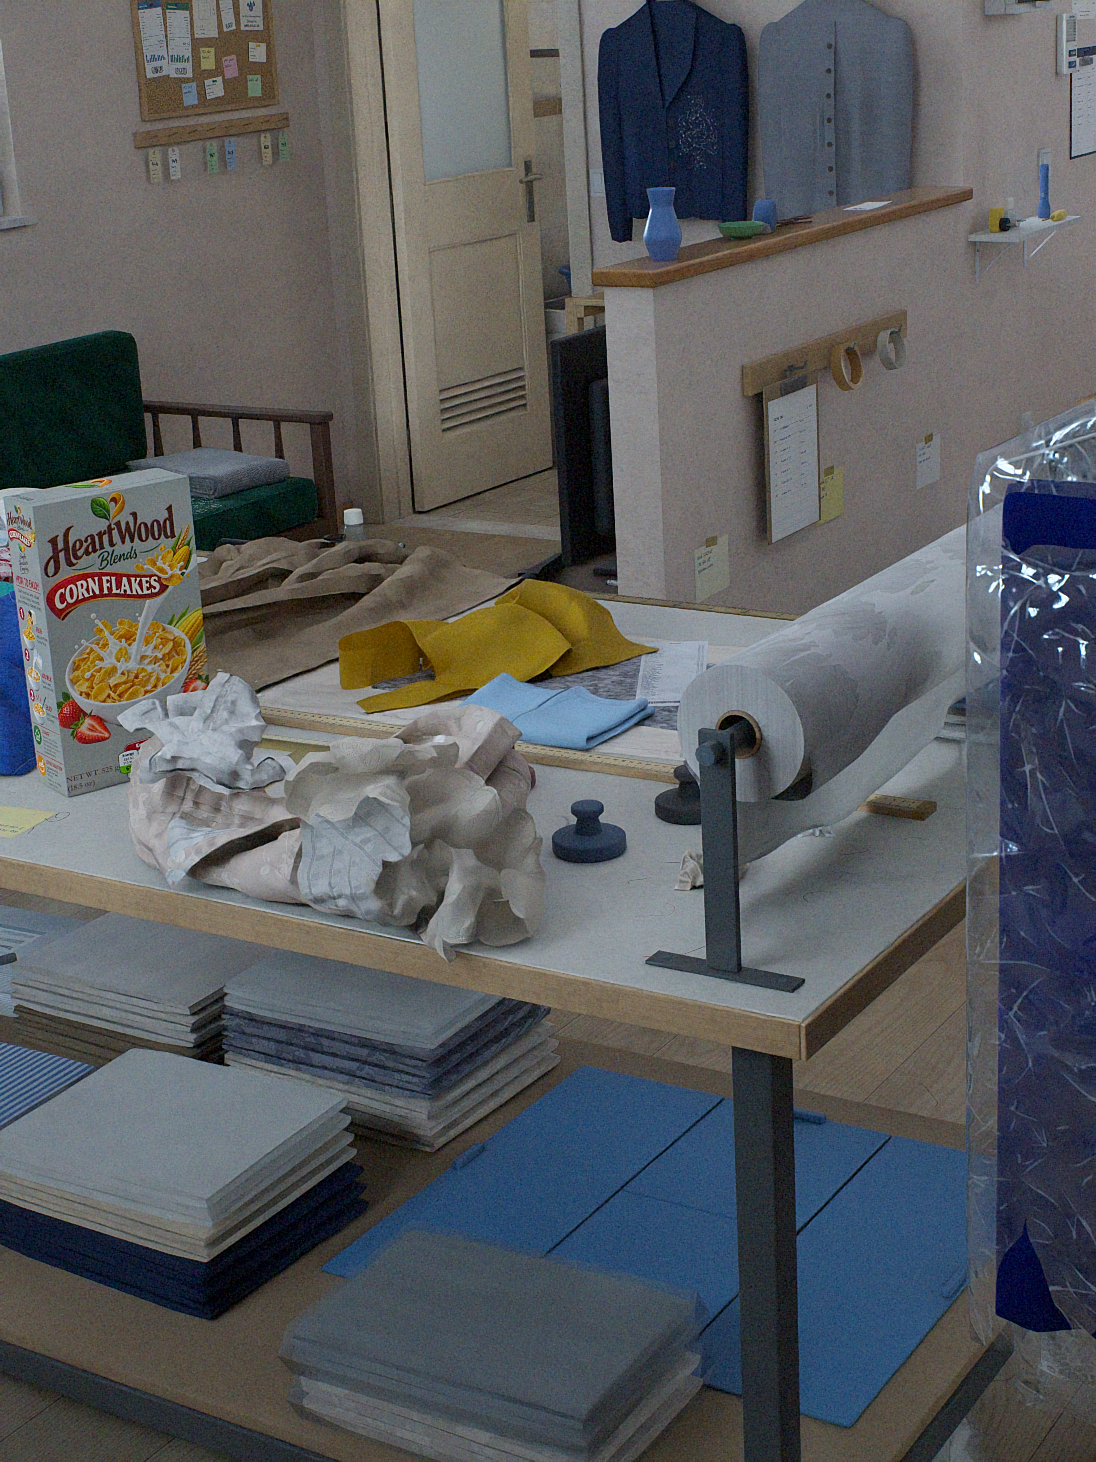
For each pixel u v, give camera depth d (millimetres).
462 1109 3085
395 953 2091
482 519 7682
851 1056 3824
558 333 8351
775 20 6457
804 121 6413
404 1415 2410
